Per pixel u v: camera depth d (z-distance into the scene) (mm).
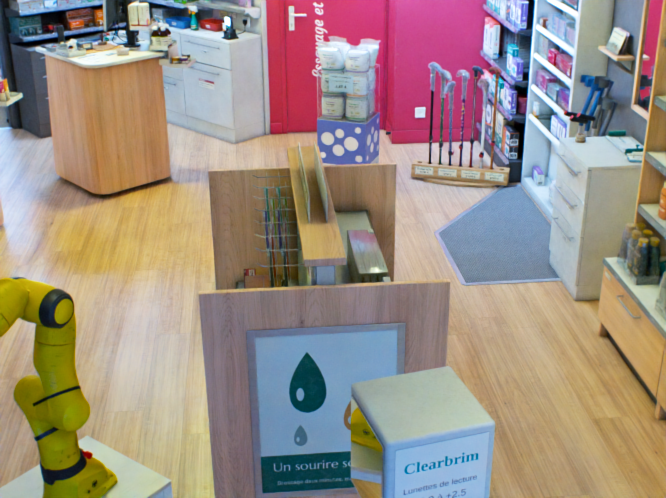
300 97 8102
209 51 7793
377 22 7898
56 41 8106
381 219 3746
